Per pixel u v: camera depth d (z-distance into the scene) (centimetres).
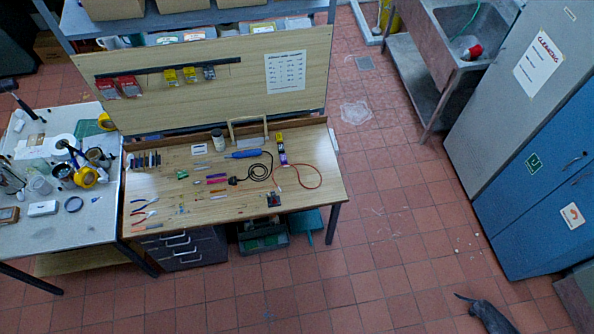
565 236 196.7
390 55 373.5
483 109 248.2
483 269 262.7
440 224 280.0
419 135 322.6
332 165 211.4
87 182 208.2
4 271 200.2
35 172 213.7
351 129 325.1
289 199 200.0
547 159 200.5
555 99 189.0
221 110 207.9
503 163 237.0
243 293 252.3
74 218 192.9
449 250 269.6
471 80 260.0
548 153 199.2
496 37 274.5
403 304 249.9
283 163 209.2
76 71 357.3
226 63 179.2
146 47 164.0
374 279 258.2
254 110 213.2
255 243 266.6
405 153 312.8
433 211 285.5
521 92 211.6
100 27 156.8
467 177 280.2
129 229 190.1
